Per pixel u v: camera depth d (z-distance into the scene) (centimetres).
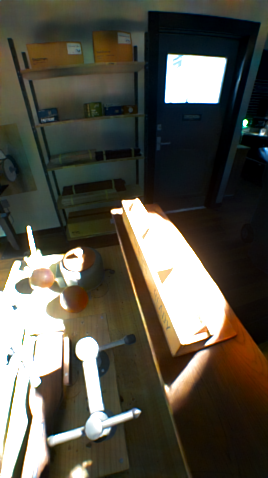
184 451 17.8
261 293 141.6
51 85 137.0
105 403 33.6
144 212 49.0
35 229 226.5
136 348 44.2
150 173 207.1
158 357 27.0
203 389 22.8
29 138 160.0
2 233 219.5
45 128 157.8
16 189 188.1
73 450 27.6
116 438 28.8
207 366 25.1
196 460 17.0
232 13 123.1
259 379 22.7
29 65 124.9
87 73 131.3
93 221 197.1
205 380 23.6
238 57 148.2
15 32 110.3
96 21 115.5
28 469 23.7
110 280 63.5
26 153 168.0
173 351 25.9
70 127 162.0
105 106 132.8
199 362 25.8
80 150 178.0
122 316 52.1
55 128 159.7
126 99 155.4
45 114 127.6
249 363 24.6
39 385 35.3
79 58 108.7
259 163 306.5
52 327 45.6
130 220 47.1
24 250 208.0
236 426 19.0
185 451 17.7
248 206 262.2
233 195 294.6
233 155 212.8
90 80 140.5
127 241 51.7
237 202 273.9
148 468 26.2
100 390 27.4
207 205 260.0
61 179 193.2
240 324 29.9
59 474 25.0
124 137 178.1
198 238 208.4
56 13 108.4
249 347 26.5
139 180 212.8
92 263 56.5
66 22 112.7
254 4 120.6
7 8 101.2
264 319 123.3
